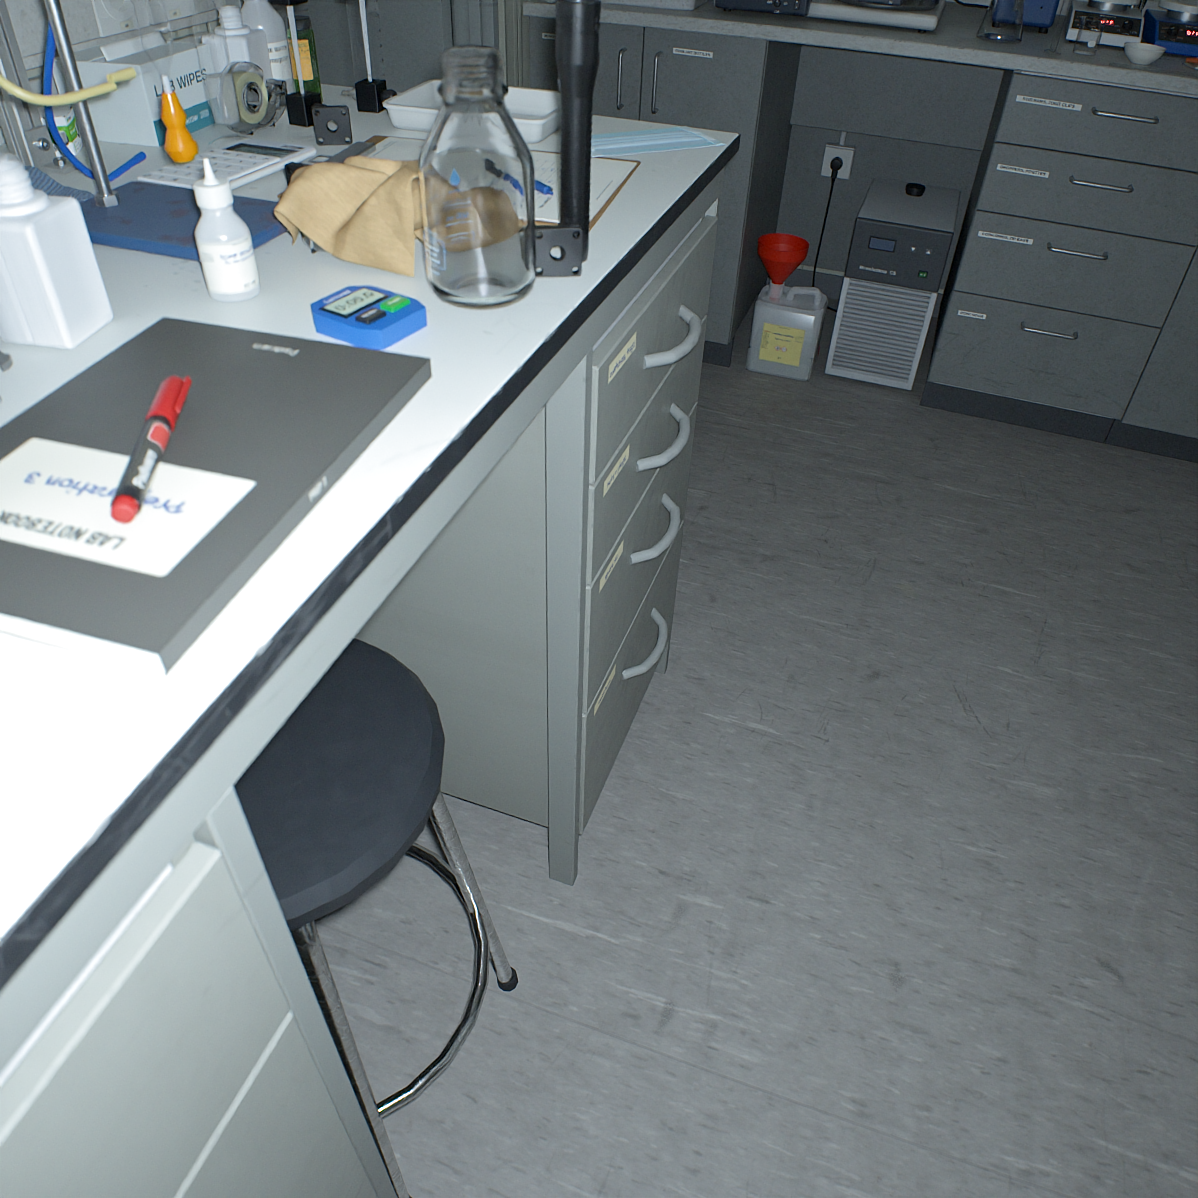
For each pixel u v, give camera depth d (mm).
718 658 1777
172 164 928
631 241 828
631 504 1113
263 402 565
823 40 2000
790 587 1944
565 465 901
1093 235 2079
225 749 440
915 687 1735
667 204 908
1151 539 2117
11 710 391
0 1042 341
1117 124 1928
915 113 2506
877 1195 1087
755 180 2347
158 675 409
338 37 2189
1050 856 1459
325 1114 667
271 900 523
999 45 1966
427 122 1069
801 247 2519
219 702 403
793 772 1574
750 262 2580
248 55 1067
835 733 1643
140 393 570
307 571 467
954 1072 1200
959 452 2376
